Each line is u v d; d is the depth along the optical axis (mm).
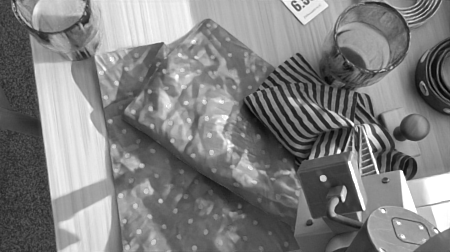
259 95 630
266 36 672
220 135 611
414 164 605
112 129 643
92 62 661
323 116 572
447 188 506
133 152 636
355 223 373
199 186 628
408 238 344
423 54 671
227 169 594
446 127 653
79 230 622
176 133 613
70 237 620
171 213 618
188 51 654
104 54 651
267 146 625
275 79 651
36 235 1340
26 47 1433
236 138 617
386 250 331
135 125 626
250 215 626
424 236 349
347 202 400
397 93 660
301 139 584
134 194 627
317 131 573
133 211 623
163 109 620
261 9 679
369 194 442
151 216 620
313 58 667
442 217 501
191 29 672
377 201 431
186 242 607
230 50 661
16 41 1436
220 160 599
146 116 621
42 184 1364
